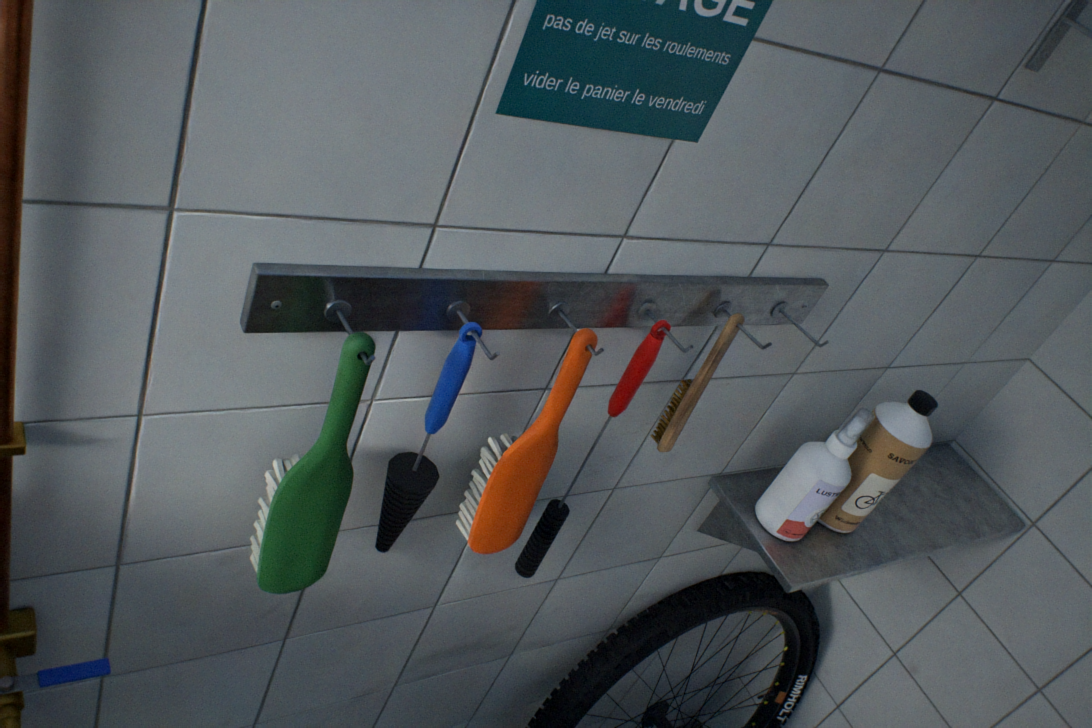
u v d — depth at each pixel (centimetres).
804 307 104.4
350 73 60.2
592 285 84.5
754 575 160.2
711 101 76.7
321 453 73.7
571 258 82.8
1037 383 151.4
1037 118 101.6
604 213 80.6
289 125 60.8
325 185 65.4
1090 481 144.9
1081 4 89.7
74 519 77.7
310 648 111.6
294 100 59.7
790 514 121.3
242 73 56.9
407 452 88.4
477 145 68.9
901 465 121.6
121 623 90.9
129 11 51.2
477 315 80.2
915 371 135.0
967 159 101.0
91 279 62.2
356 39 58.7
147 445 75.5
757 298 98.9
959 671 164.9
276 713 119.6
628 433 110.1
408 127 65.1
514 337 87.1
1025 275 128.8
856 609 182.8
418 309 76.3
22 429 67.1
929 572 169.2
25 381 65.6
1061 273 134.0
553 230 79.2
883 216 101.5
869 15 78.2
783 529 122.8
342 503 80.1
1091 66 99.2
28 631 80.8
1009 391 155.3
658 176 80.4
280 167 62.7
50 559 79.8
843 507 127.2
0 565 73.9
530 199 75.3
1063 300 141.5
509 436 98.8
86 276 61.9
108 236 60.5
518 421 97.6
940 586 167.4
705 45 72.1
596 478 114.5
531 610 133.7
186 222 62.5
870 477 123.4
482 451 91.8
